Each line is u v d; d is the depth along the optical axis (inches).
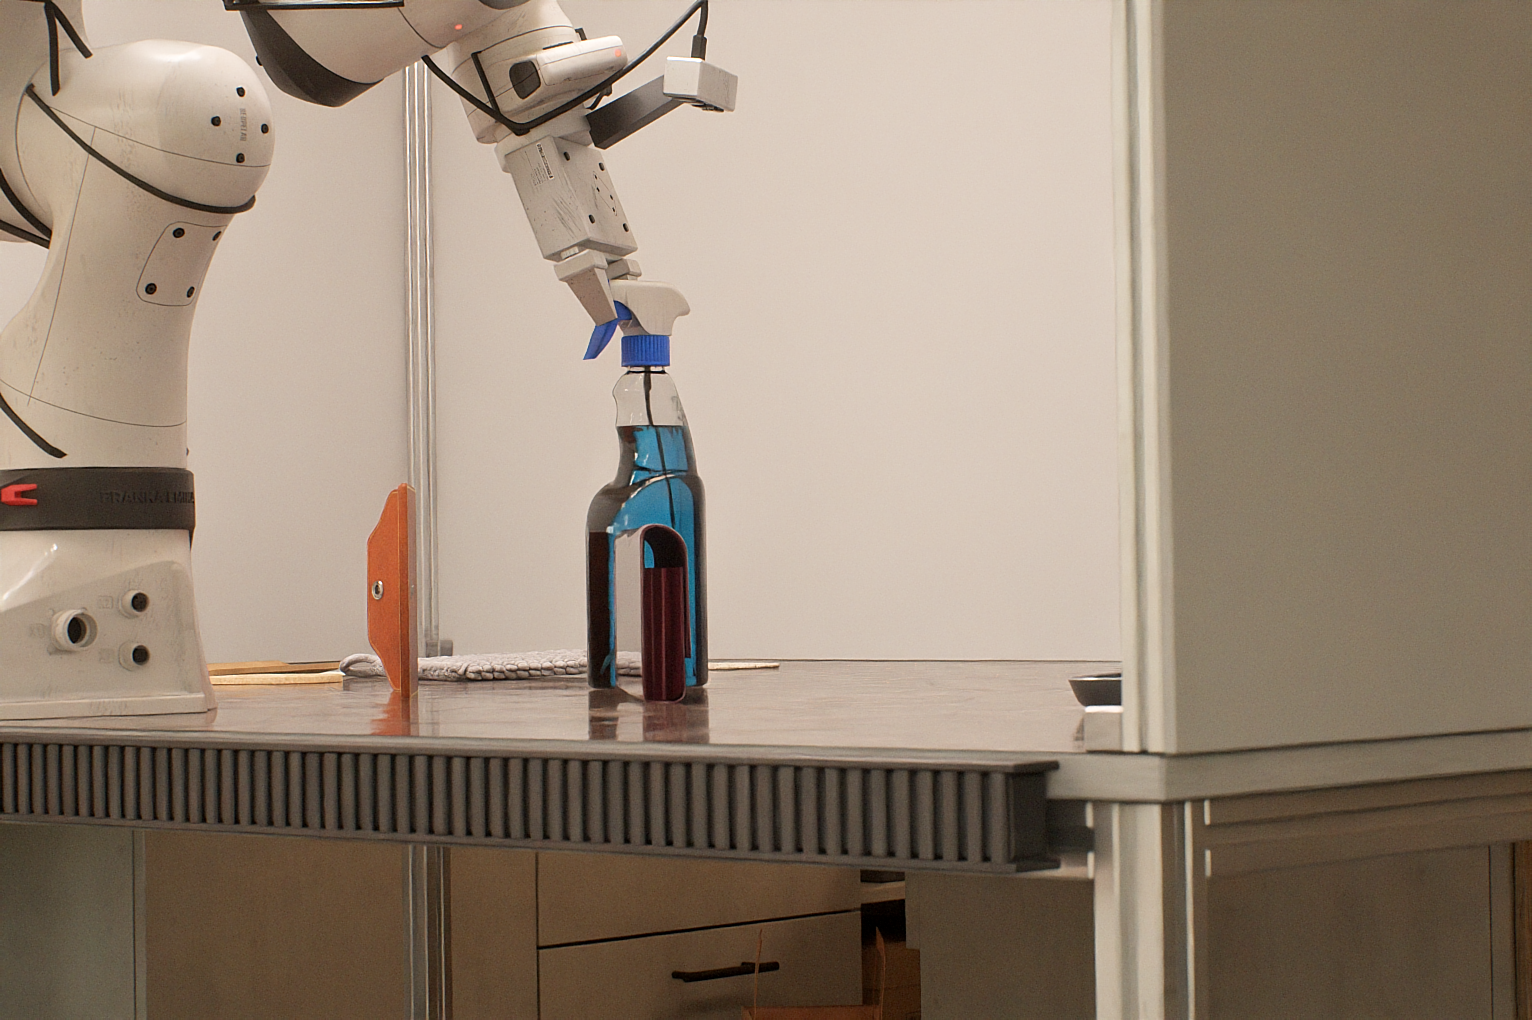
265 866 161.65
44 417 84.14
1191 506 58.05
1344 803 62.16
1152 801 57.91
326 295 136.16
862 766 60.22
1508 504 65.07
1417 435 62.94
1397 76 62.74
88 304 83.87
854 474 125.19
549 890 174.73
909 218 123.61
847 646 125.38
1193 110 58.34
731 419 128.96
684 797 62.97
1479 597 64.29
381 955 166.64
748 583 128.41
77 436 84.02
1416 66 63.19
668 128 131.02
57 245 83.77
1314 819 62.02
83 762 73.90
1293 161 60.37
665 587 86.01
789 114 127.20
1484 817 65.52
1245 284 59.28
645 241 131.76
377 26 93.70
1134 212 58.34
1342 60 61.51
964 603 121.99
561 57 94.48
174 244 83.91
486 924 171.59
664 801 63.30
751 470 128.33
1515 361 65.36
